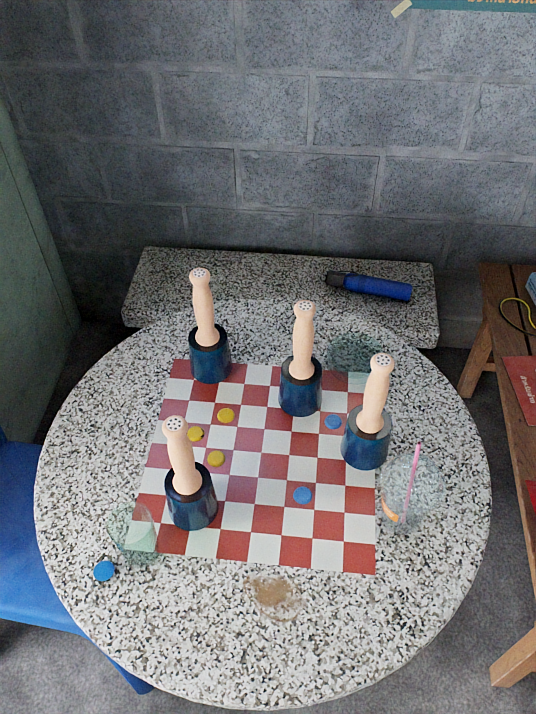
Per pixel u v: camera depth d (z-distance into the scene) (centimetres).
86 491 103.0
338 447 107.6
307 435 109.3
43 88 157.9
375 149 160.9
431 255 185.6
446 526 97.7
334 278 172.4
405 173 165.2
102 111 161.2
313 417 111.8
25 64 153.7
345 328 126.1
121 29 144.1
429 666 149.8
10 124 165.6
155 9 139.8
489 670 148.6
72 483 104.0
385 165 164.0
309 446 107.9
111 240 195.8
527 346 160.7
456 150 158.3
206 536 97.4
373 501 100.8
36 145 171.5
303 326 96.5
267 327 126.7
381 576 92.7
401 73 144.9
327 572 93.3
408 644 86.4
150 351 123.0
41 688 148.2
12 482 137.0
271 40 142.2
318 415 112.1
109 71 152.5
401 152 160.7
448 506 100.0
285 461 106.0
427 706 144.2
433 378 117.2
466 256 184.4
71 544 96.9
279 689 83.0
